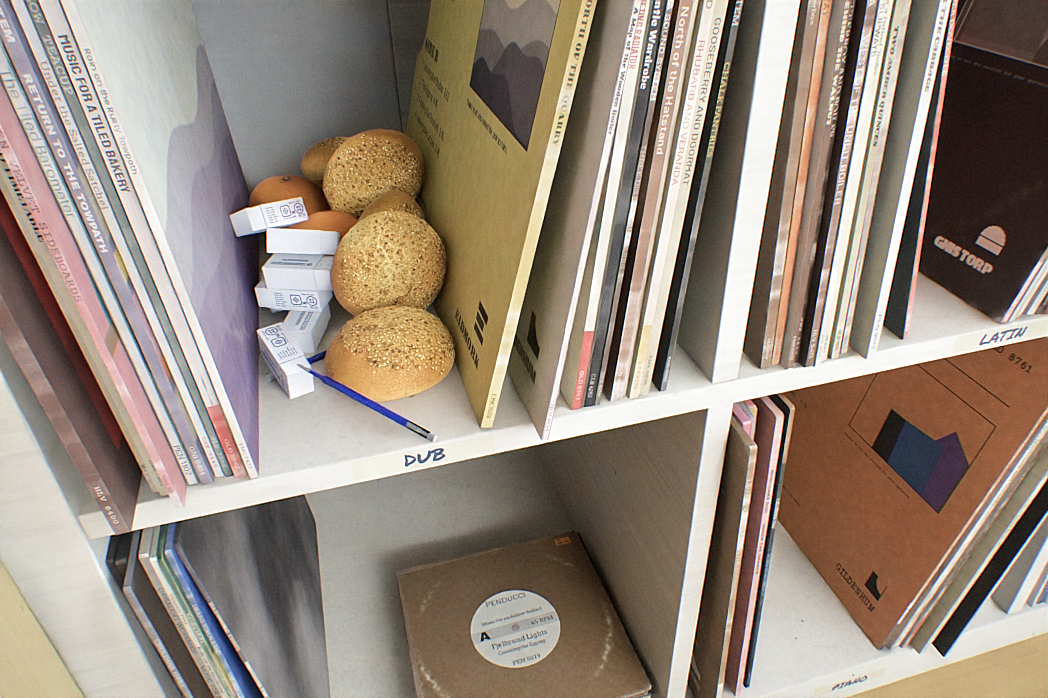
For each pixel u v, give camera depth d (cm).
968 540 62.1
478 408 41.0
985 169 49.6
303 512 76.8
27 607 36.2
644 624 63.8
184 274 32.0
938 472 63.5
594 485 70.9
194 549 41.6
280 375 43.2
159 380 33.8
